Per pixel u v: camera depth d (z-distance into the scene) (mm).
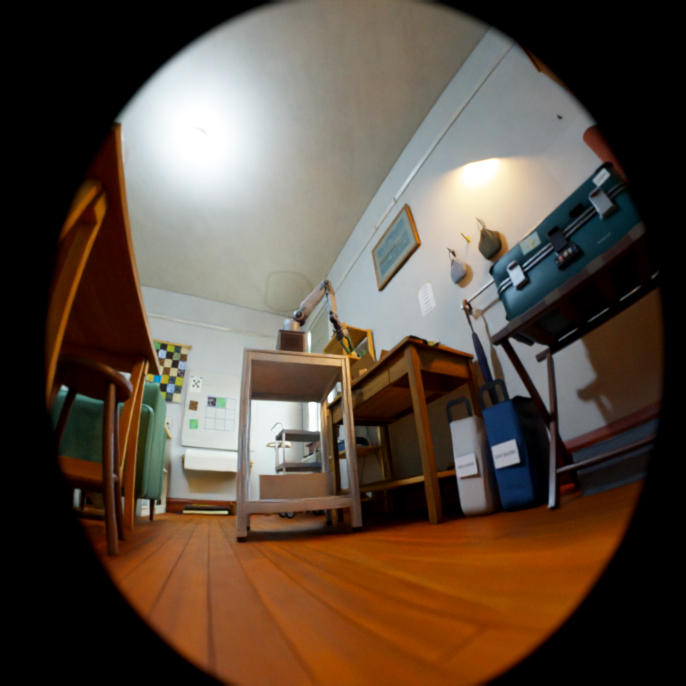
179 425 3157
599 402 880
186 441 3108
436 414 1754
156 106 1697
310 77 1838
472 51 1655
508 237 1386
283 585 407
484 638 171
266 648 197
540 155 1186
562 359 1060
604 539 264
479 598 254
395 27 1534
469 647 165
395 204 2533
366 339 2714
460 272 1642
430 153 2101
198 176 2406
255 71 1712
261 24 1408
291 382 1584
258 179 2597
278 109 2032
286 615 281
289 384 1606
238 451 1033
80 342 897
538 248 730
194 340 3698
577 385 980
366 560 561
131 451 986
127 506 909
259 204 2857
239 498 959
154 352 1081
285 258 3619
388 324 2401
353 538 914
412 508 1781
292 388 1663
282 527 1505
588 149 928
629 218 471
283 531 1288
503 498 803
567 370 1032
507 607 211
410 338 1257
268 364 1362
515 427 817
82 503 1202
